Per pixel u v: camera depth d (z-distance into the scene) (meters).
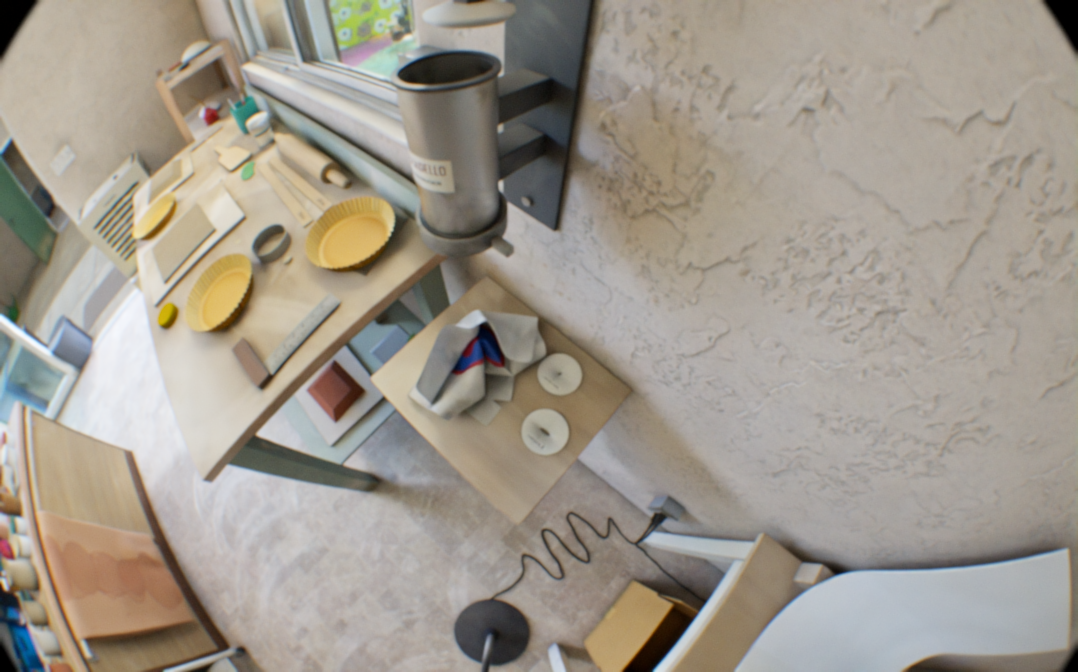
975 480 0.192
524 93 0.281
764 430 0.459
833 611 0.465
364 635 0.997
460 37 0.314
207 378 0.511
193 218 0.660
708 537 0.987
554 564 1.195
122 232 1.037
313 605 1.016
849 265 0.228
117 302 1.468
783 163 0.217
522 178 0.437
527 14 0.243
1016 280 0.099
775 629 0.502
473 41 0.310
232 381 0.516
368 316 0.607
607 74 0.260
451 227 0.338
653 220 0.357
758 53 0.166
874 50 0.104
